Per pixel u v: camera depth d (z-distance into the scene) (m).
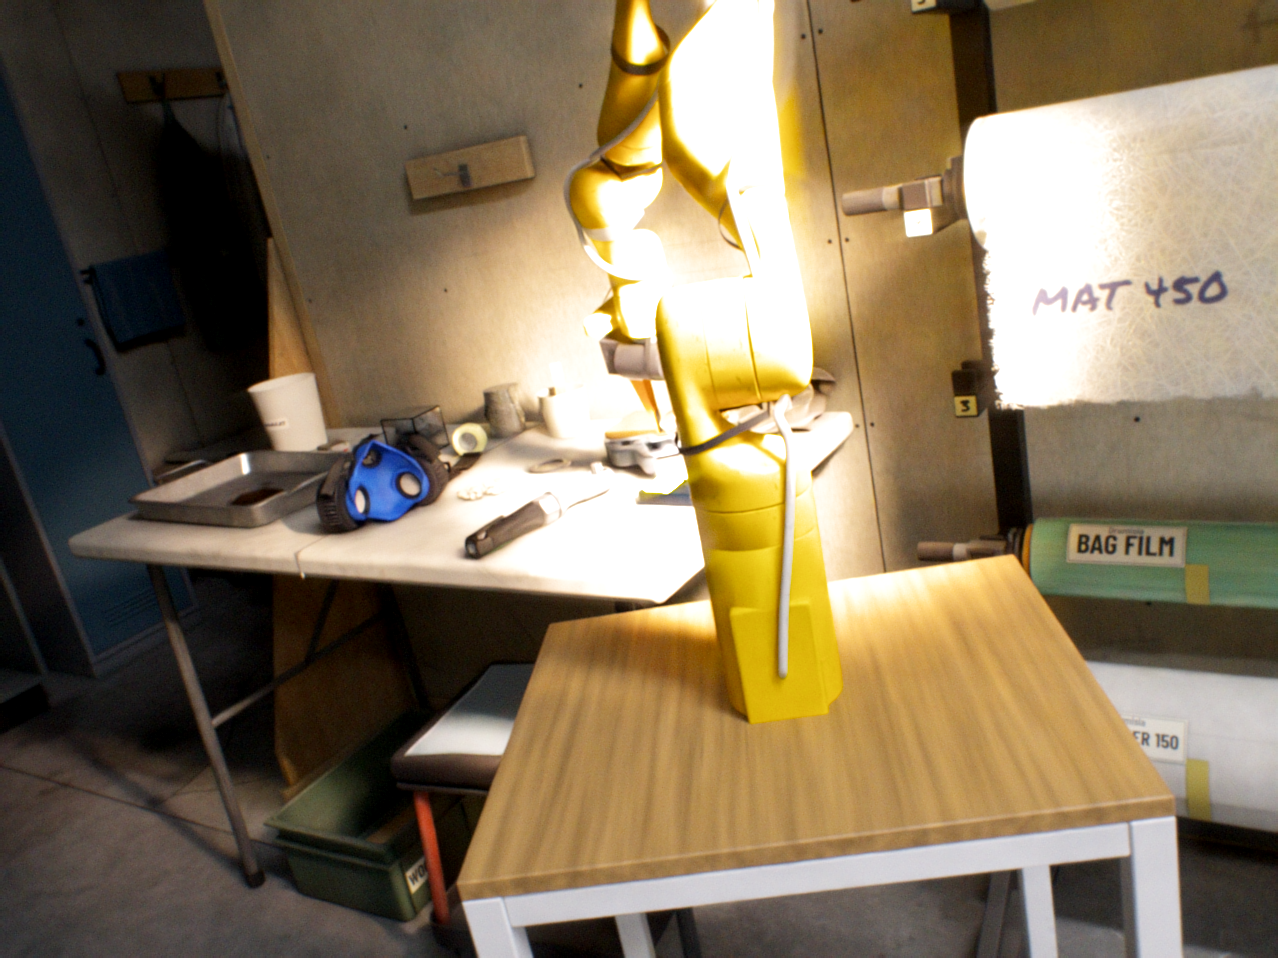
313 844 1.873
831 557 1.808
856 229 1.578
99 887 2.112
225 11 2.061
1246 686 1.257
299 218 2.163
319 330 2.254
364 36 1.911
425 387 2.155
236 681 2.939
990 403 1.446
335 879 1.880
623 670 0.929
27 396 2.967
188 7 3.870
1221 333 0.999
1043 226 1.045
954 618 0.904
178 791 2.417
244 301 4.002
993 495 1.620
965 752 0.721
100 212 3.598
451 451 1.880
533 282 1.919
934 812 0.668
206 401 3.940
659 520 1.331
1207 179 0.959
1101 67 1.340
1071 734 0.718
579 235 1.213
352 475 1.491
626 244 1.186
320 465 1.885
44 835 2.345
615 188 1.152
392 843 1.775
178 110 3.839
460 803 1.925
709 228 1.700
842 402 1.692
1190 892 1.561
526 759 0.820
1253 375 0.999
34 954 1.946
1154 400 1.051
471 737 1.567
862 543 1.767
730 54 0.812
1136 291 1.023
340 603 2.379
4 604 2.900
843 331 1.647
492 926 0.701
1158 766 1.256
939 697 0.792
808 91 1.539
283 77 2.046
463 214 1.944
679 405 0.734
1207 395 1.025
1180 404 1.437
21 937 2.003
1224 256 0.975
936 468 1.652
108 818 2.362
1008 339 1.103
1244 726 1.218
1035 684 0.784
